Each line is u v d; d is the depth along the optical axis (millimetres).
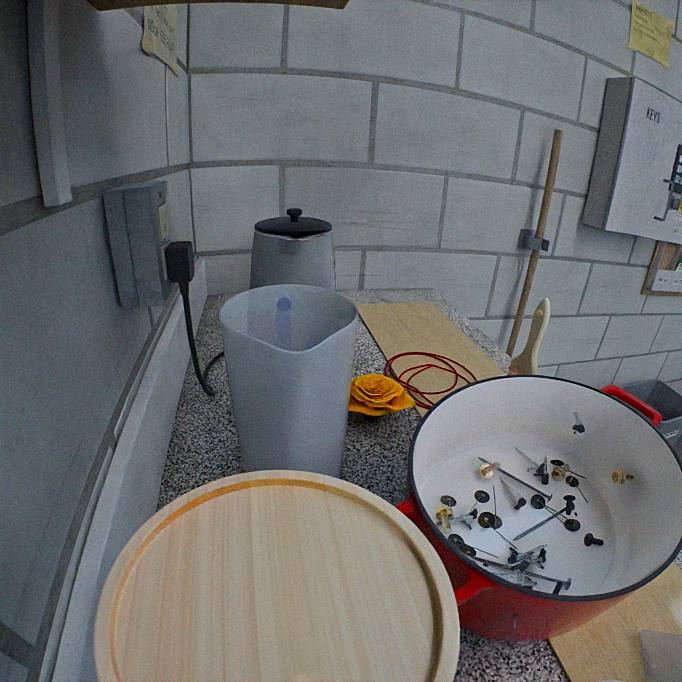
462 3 632
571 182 908
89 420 259
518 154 843
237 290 875
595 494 366
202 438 442
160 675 73
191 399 509
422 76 710
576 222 976
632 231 914
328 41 640
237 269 850
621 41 712
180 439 437
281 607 96
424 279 967
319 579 106
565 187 912
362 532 122
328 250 537
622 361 1354
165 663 77
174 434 443
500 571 292
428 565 107
